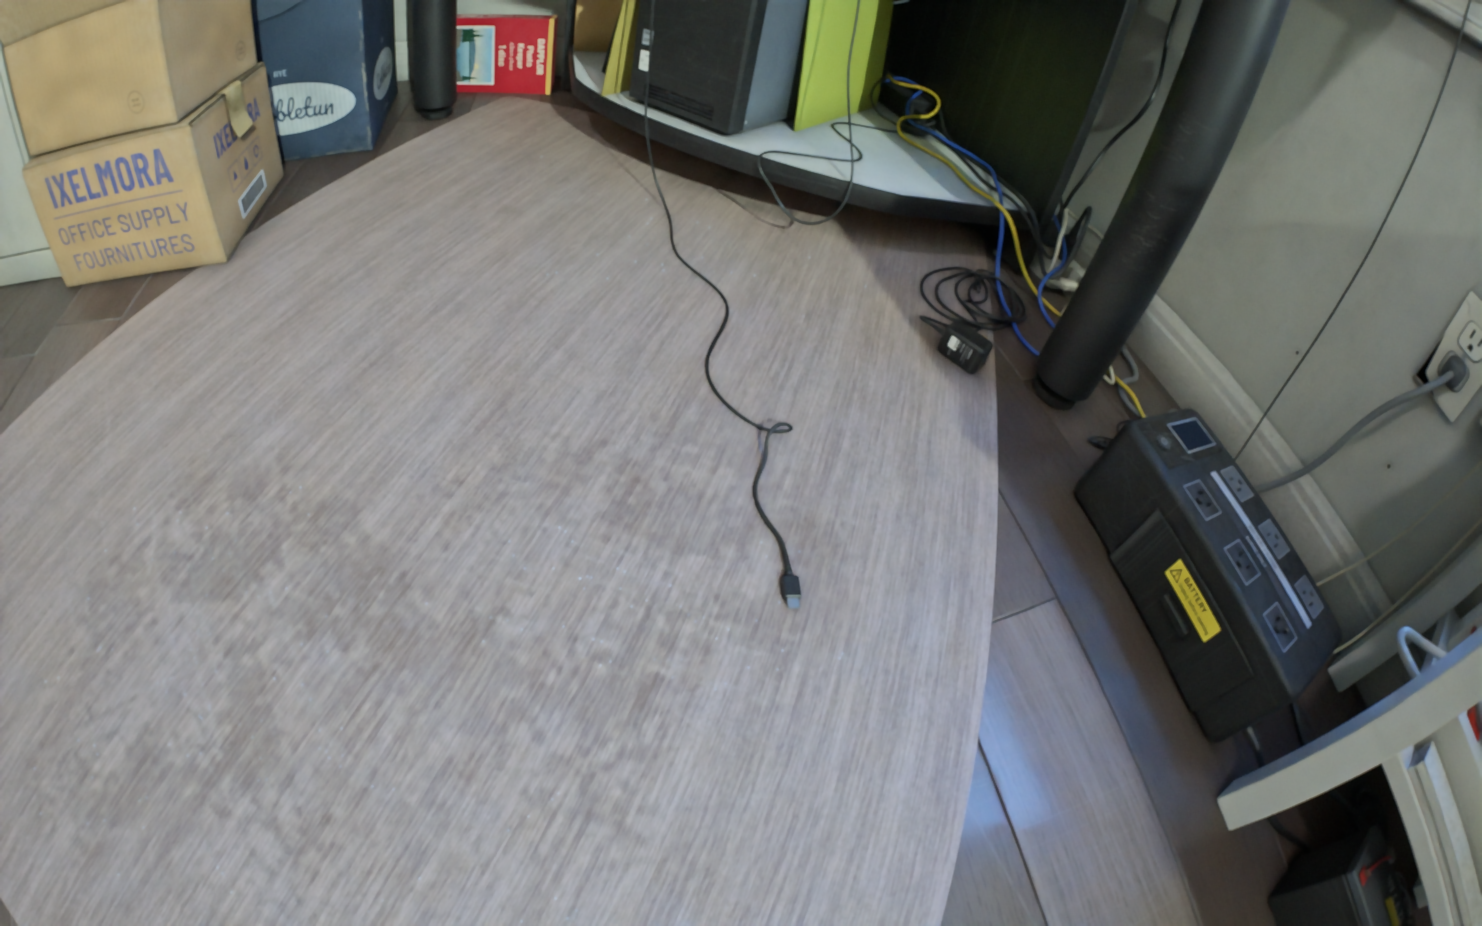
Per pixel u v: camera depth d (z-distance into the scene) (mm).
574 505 409
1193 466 393
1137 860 233
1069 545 441
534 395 480
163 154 433
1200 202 391
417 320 524
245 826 194
